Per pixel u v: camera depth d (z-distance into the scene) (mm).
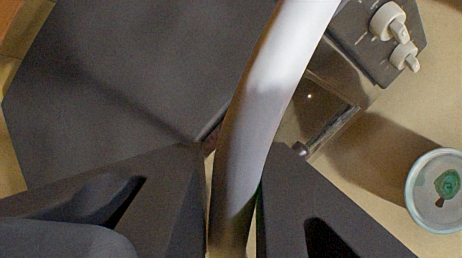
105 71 340
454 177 384
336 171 471
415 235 412
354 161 460
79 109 355
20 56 520
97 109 340
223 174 54
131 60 323
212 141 276
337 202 53
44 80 397
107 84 336
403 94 436
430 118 416
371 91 385
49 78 392
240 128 50
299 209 52
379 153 445
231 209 57
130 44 326
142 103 310
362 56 309
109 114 331
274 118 50
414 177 384
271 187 56
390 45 328
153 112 303
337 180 469
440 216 385
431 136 414
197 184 54
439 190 392
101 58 345
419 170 393
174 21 302
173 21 302
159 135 297
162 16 309
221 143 53
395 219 427
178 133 288
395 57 340
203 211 64
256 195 59
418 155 420
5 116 445
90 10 365
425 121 419
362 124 459
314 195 54
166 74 300
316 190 55
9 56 506
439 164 394
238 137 51
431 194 396
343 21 247
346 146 468
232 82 268
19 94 428
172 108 293
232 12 274
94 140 339
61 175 363
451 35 408
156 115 301
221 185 55
